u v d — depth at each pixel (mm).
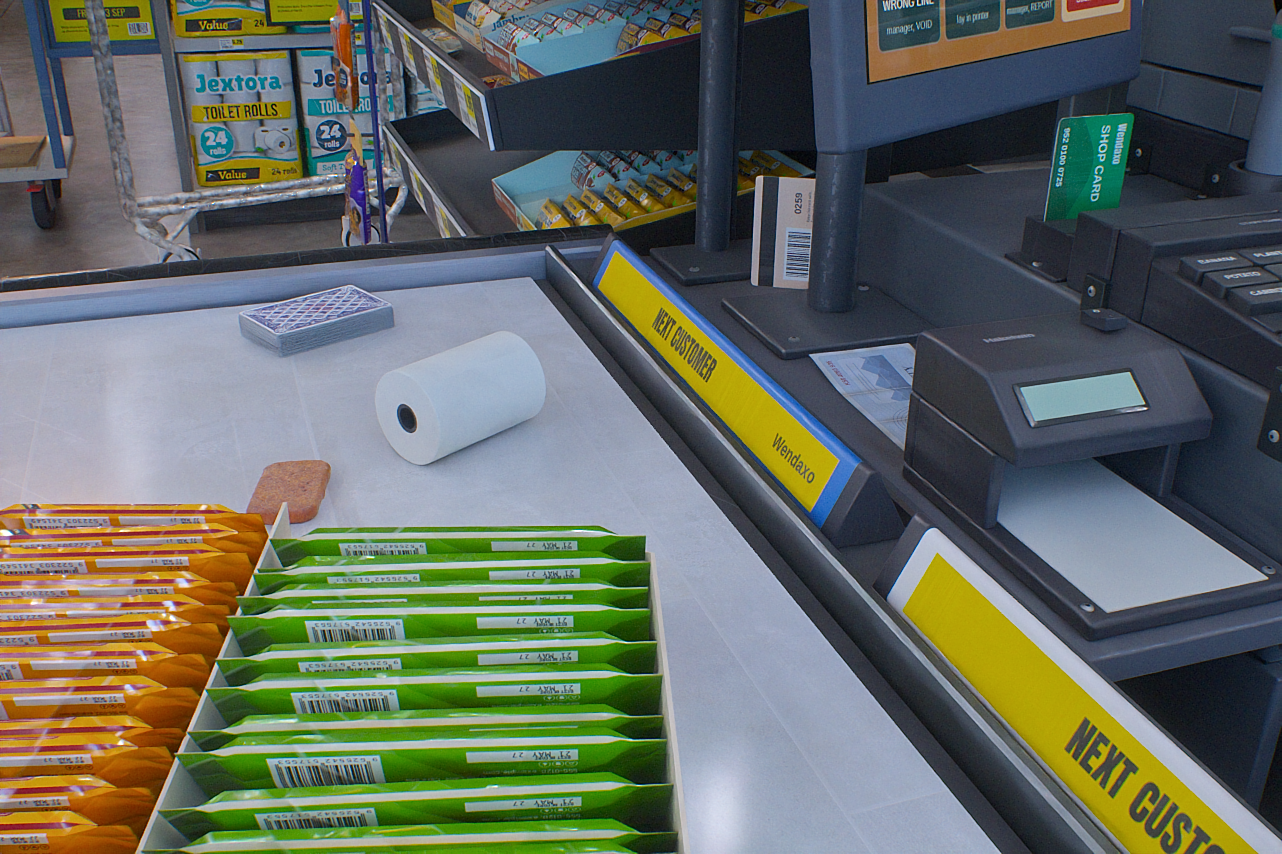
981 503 621
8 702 409
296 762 388
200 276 929
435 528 507
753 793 464
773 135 1145
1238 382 632
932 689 497
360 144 1613
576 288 916
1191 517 637
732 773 474
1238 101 906
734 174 1027
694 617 566
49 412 754
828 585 575
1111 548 608
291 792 370
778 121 1141
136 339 861
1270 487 620
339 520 641
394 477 684
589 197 1231
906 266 918
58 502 656
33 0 3703
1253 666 647
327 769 392
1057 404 600
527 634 439
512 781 375
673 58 1084
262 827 375
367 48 1610
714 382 737
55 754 383
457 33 1464
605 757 395
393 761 390
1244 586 580
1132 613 559
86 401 769
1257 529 632
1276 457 613
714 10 950
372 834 356
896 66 721
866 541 607
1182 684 699
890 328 878
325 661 430
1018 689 478
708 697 514
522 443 723
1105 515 637
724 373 730
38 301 883
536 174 1383
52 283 906
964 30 761
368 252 975
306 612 448
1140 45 916
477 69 1283
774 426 670
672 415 751
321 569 476
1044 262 787
